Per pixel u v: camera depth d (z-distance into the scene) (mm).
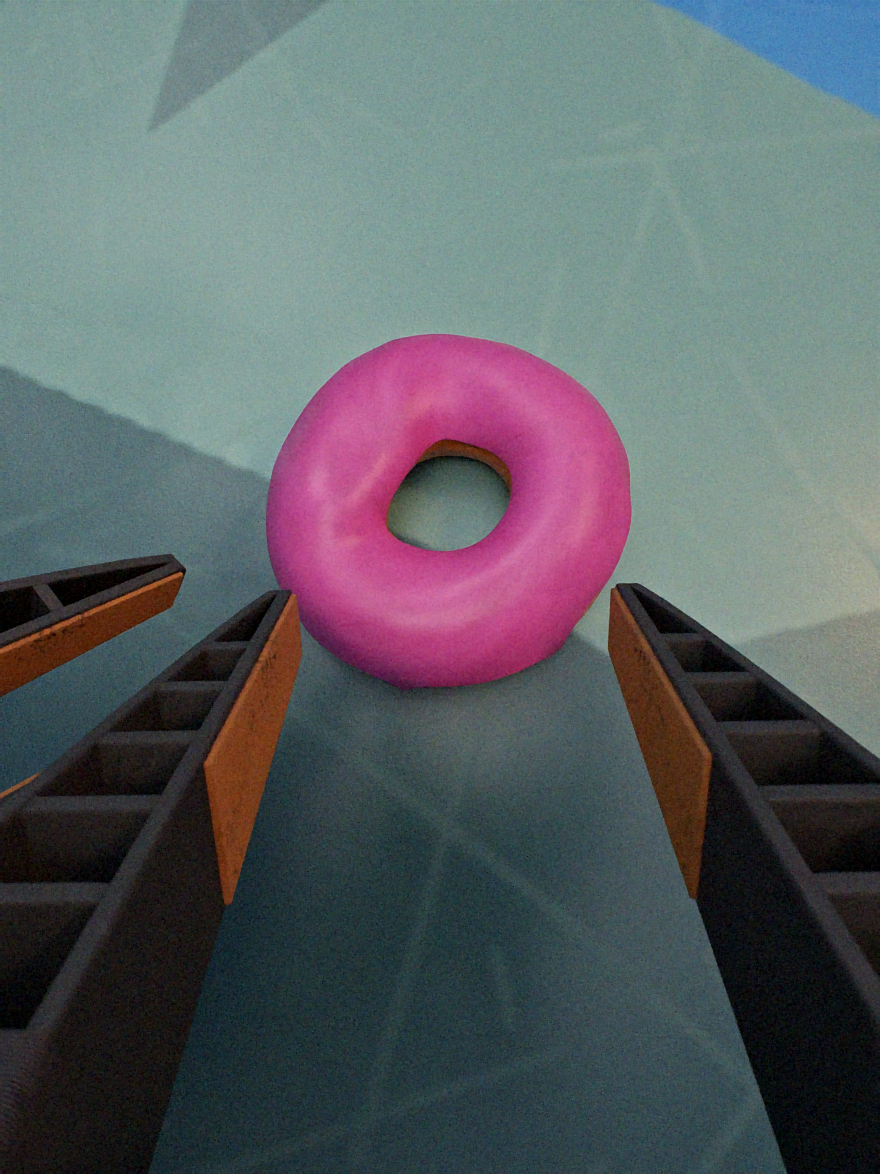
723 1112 241
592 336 281
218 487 279
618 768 258
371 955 253
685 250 284
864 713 257
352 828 259
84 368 288
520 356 244
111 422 284
